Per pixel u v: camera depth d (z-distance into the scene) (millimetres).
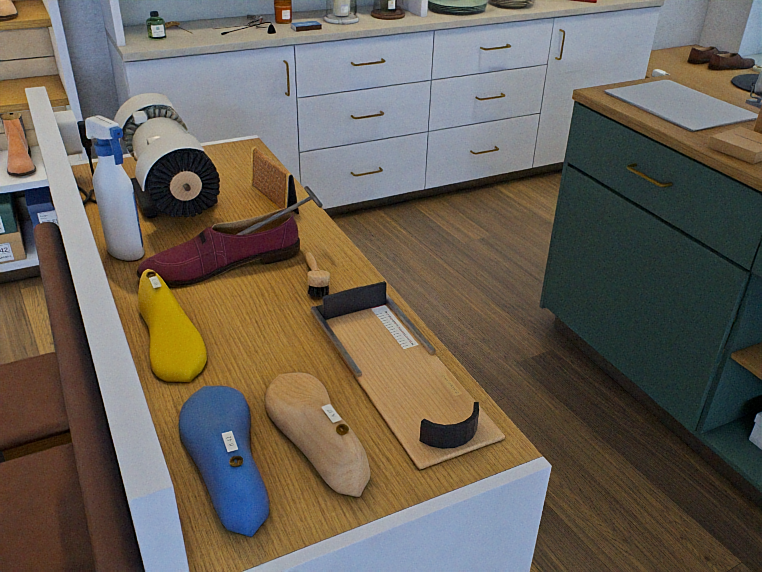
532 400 2412
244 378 1072
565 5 3439
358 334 1155
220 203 1537
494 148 3615
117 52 2740
